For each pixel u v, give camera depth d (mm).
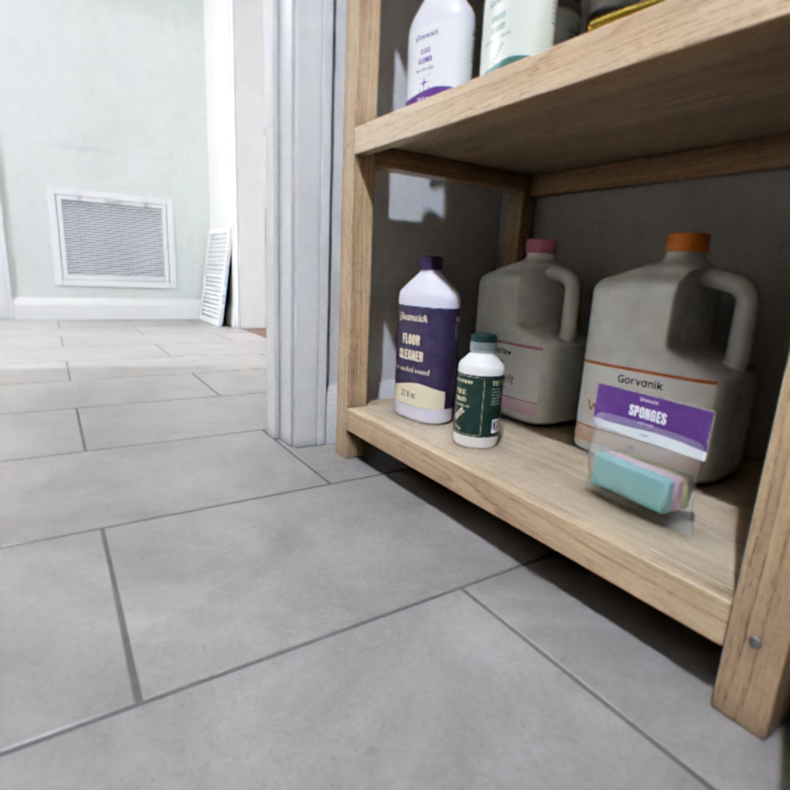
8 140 2414
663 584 431
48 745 347
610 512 529
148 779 328
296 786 328
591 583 564
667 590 428
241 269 2586
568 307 803
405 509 719
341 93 856
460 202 1030
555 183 941
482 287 895
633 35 412
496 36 623
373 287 967
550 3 585
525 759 354
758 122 608
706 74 478
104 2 2492
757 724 379
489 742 366
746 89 509
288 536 632
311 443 955
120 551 582
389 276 980
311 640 459
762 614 370
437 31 702
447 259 1043
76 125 2537
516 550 625
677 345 623
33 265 2566
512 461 662
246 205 2533
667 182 788
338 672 422
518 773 344
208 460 862
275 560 579
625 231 861
